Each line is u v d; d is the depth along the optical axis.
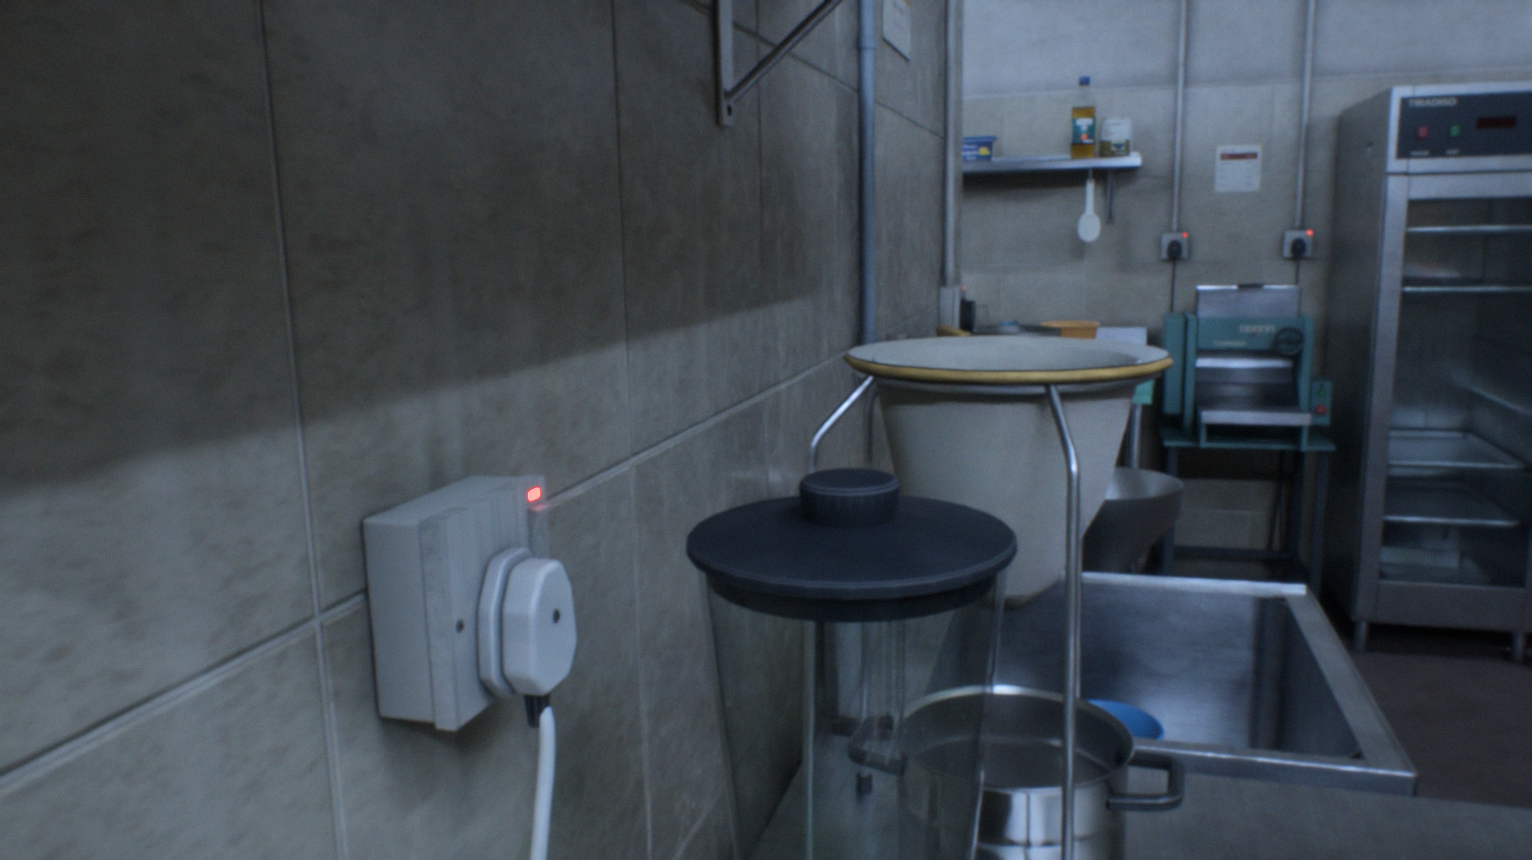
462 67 0.505
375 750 0.458
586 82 0.627
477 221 0.521
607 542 0.673
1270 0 3.765
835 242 1.235
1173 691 1.575
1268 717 1.529
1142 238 4.002
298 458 0.408
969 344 0.899
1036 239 4.103
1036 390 0.704
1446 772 2.659
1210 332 3.565
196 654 0.364
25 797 0.306
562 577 0.479
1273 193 3.860
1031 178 4.071
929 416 0.752
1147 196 3.973
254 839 0.392
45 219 0.307
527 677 0.460
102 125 0.324
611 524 0.678
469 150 0.513
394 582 0.443
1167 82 3.896
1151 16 3.874
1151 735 1.418
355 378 0.438
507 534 0.482
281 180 0.396
